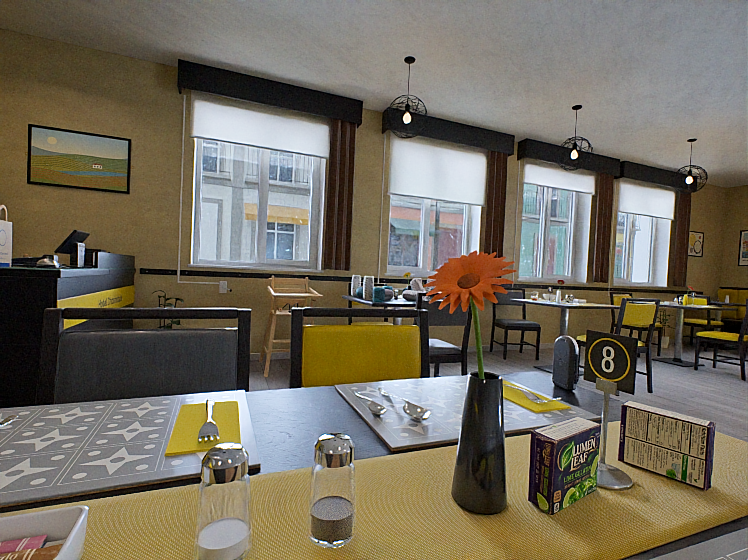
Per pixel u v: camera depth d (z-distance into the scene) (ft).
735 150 16.559
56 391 2.722
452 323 8.613
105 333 2.864
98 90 11.018
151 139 11.561
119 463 1.333
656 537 1.091
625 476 1.395
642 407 1.519
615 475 1.385
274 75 11.971
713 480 1.430
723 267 22.737
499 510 1.158
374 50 10.375
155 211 11.678
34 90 10.477
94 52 10.946
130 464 1.330
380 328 3.825
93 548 0.950
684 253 20.746
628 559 1.005
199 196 12.781
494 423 1.167
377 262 14.498
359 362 3.703
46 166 10.611
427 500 1.221
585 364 1.496
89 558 0.919
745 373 14.441
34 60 10.451
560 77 11.305
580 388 2.608
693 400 10.662
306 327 3.606
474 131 15.244
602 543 1.055
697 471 1.362
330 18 9.145
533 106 13.271
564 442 1.183
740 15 8.408
